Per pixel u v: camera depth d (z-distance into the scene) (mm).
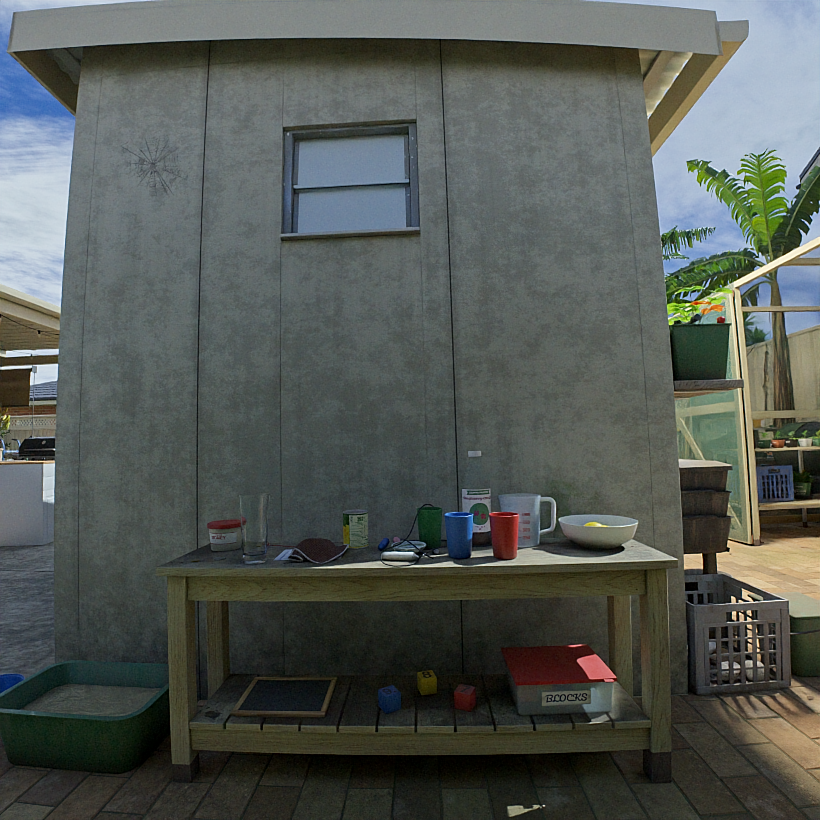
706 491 1779
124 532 1530
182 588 1114
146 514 1531
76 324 1595
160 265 1597
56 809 970
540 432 1496
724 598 1721
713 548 1791
